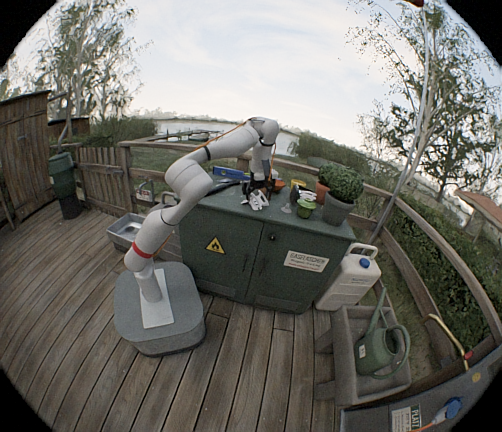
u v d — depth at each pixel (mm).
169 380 569
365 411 335
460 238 999
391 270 2150
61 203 1246
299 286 896
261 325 983
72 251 1048
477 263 677
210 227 794
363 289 941
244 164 1051
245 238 789
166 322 624
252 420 452
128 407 343
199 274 998
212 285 1031
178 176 360
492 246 2364
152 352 620
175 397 494
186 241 873
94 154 1218
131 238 1251
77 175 3518
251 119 496
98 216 1571
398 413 181
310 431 378
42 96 698
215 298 1110
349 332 594
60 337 447
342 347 572
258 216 708
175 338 618
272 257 819
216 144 417
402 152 7341
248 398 566
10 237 677
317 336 933
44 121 946
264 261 813
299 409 508
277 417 470
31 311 409
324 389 539
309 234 718
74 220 1390
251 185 679
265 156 571
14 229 792
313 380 674
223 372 683
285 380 671
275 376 692
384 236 998
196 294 803
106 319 731
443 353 241
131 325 560
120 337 676
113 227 1216
